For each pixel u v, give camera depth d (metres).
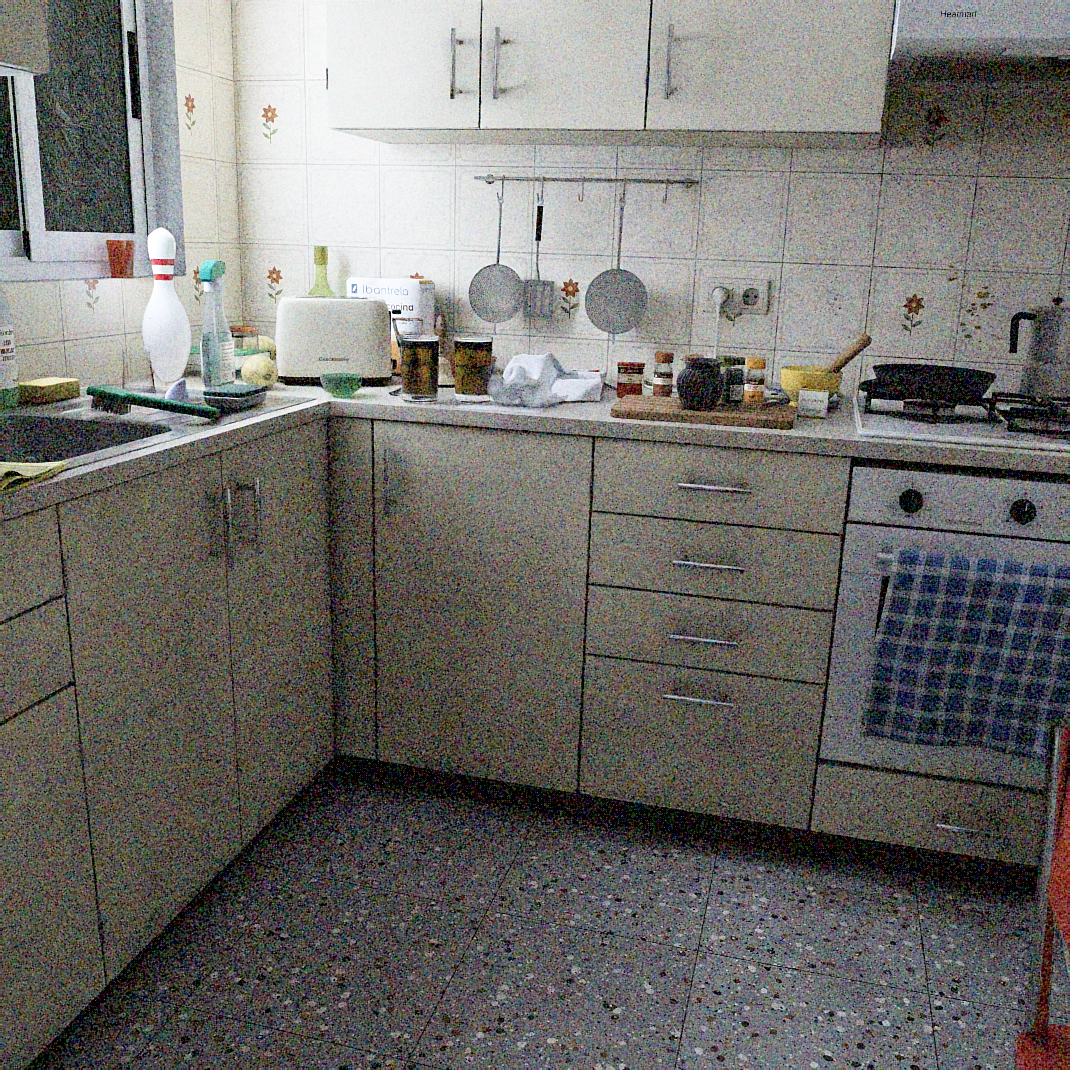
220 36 2.537
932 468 1.934
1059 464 1.785
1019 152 2.204
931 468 1.892
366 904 1.969
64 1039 1.599
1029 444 1.833
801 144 2.229
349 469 2.145
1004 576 1.796
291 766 2.119
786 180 2.339
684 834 2.236
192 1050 1.595
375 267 2.641
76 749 1.460
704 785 2.119
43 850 1.412
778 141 2.188
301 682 2.126
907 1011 1.731
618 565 2.047
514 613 2.131
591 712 2.143
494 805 2.336
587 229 2.481
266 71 2.585
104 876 1.550
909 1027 1.695
